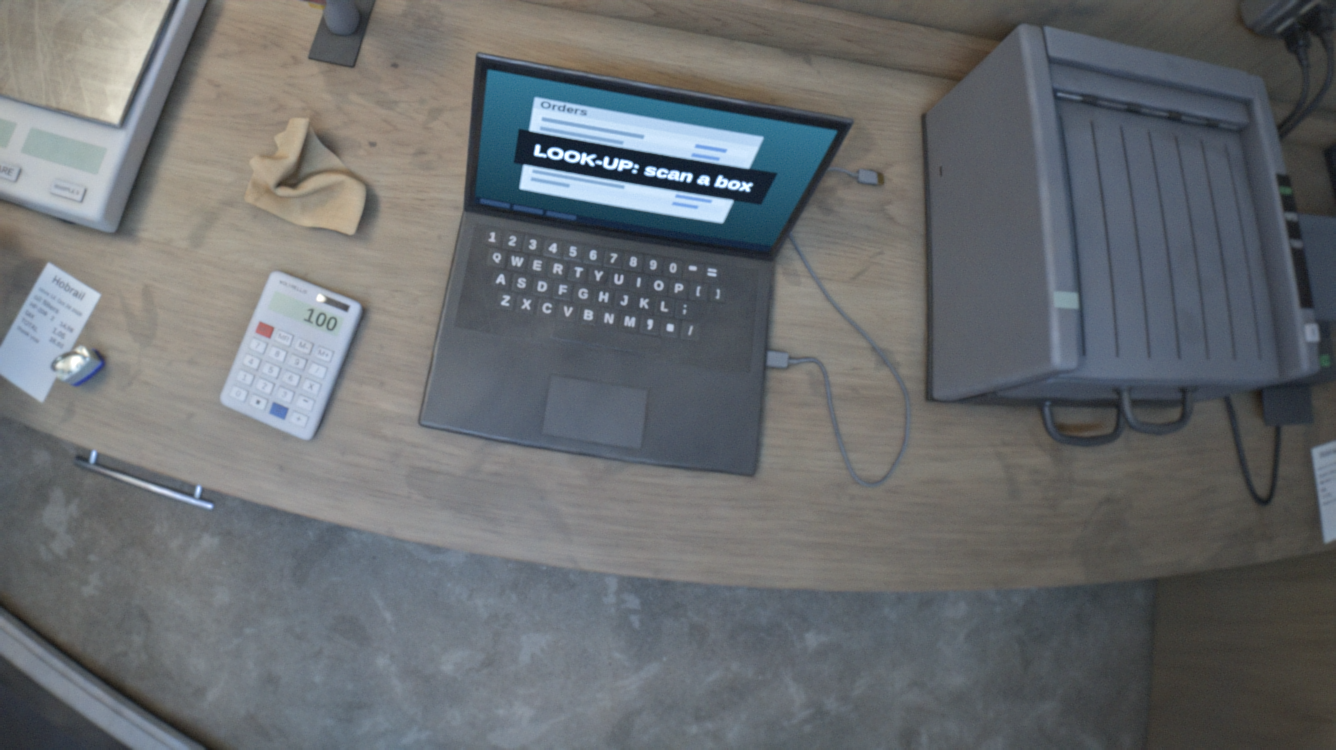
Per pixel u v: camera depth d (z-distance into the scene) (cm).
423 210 83.3
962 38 90.6
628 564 66.5
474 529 67.3
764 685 128.0
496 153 75.2
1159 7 79.9
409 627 130.7
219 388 71.6
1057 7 83.7
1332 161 93.0
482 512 68.2
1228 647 107.5
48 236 77.2
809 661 130.7
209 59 90.0
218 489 66.6
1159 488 70.4
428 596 134.3
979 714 123.2
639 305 78.2
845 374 77.2
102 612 123.9
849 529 68.8
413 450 70.7
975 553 67.4
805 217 86.1
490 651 129.6
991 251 70.4
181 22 86.6
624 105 69.0
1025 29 73.1
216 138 85.2
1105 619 132.9
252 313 75.9
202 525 136.4
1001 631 133.0
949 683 127.3
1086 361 59.5
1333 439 72.3
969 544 67.9
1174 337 60.7
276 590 131.6
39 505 132.9
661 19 95.9
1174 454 72.5
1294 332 58.4
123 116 78.0
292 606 130.4
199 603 128.1
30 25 81.9
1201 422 74.4
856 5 90.5
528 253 80.3
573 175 75.9
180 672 120.2
